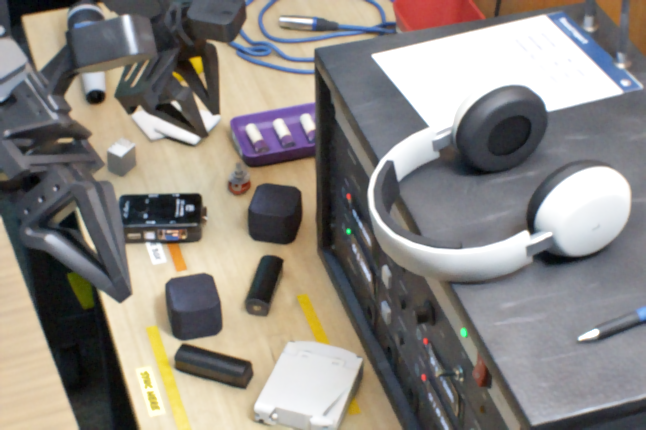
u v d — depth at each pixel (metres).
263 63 1.864
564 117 1.322
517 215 1.212
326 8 1.980
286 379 1.397
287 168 1.698
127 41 0.888
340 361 1.415
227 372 1.410
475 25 1.448
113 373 2.327
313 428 1.360
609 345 1.090
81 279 2.460
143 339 1.475
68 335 2.385
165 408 1.400
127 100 1.410
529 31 1.436
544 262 1.165
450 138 1.244
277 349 1.462
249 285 1.538
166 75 1.431
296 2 1.993
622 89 1.356
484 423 1.165
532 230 1.150
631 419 1.059
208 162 1.708
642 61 1.395
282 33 1.930
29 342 1.486
